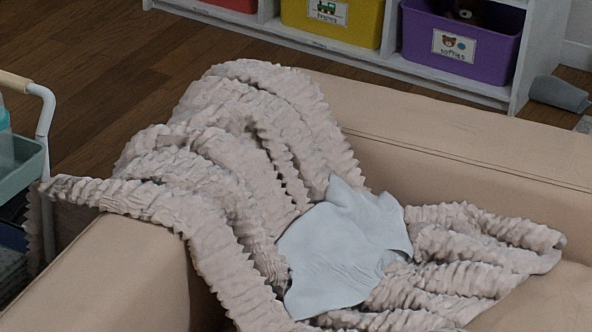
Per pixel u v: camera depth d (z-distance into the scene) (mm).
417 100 2768
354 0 3856
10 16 4140
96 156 3549
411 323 2333
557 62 4029
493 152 2624
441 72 3856
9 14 4150
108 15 4174
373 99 2767
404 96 2783
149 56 3983
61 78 3859
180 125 2421
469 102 3858
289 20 4013
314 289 2420
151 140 2389
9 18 4130
